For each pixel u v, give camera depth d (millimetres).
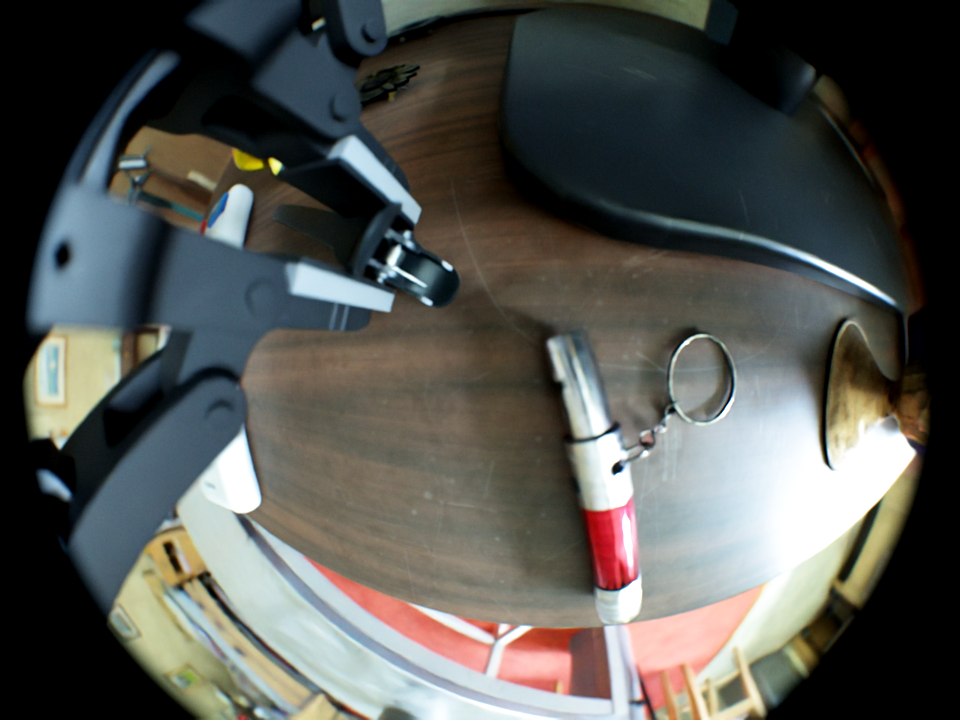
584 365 52
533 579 62
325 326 52
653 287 59
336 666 139
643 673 399
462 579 67
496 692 117
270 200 103
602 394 52
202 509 207
